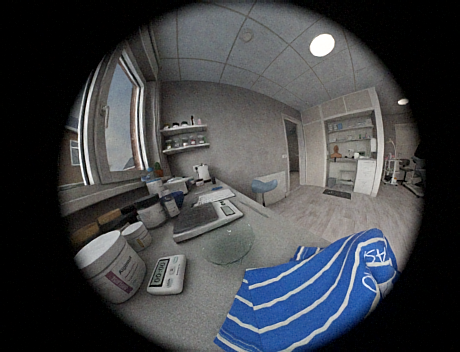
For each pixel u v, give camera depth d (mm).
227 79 916
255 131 1403
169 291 51
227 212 237
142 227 136
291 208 1549
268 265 99
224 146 1203
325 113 1438
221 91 1008
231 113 1156
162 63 355
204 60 525
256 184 1214
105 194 112
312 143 2063
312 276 55
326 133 1740
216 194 470
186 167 1012
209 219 195
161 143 740
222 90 1010
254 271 84
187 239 169
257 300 51
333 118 1357
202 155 1084
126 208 177
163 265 86
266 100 1409
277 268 82
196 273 93
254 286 67
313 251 89
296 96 1357
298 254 97
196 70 635
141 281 51
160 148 710
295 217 1275
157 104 585
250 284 69
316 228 923
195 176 1083
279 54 492
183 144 863
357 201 1016
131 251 69
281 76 868
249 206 290
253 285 68
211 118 1042
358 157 1166
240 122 1250
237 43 371
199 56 453
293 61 553
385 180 946
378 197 760
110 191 133
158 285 53
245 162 1405
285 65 647
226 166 1266
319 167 2068
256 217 227
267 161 1626
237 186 1403
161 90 617
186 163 1004
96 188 117
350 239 57
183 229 163
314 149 2064
